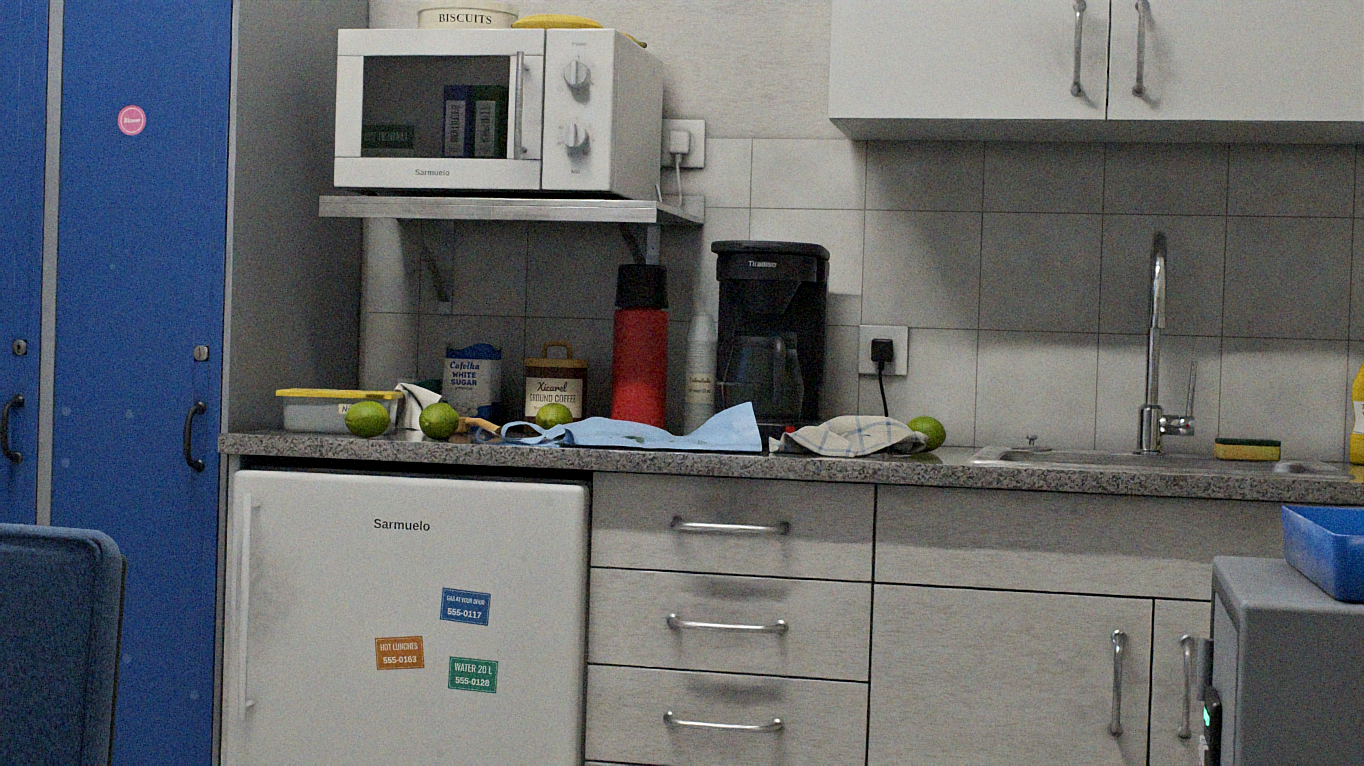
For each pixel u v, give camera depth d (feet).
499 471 10.031
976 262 10.887
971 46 9.924
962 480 8.959
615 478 9.434
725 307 10.694
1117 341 10.734
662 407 10.682
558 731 9.374
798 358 10.643
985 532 9.071
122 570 4.935
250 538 9.563
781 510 9.268
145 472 10.017
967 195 10.893
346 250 11.397
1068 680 9.001
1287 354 10.549
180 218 9.958
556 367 10.743
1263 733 5.094
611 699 9.453
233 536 9.716
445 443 9.474
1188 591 8.884
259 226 10.205
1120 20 9.769
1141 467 9.086
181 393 9.970
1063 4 9.826
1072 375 10.787
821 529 9.230
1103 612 8.964
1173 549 8.896
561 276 11.385
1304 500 8.648
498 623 9.430
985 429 10.889
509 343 11.456
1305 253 10.523
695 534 9.356
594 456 9.319
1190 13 9.699
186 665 9.984
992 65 9.903
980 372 10.891
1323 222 10.502
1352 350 10.479
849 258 11.035
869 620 9.189
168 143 9.966
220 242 9.914
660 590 9.396
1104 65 9.788
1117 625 8.952
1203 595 8.871
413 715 9.526
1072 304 10.782
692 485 9.356
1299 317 10.534
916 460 9.254
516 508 9.403
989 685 9.076
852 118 10.065
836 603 9.220
